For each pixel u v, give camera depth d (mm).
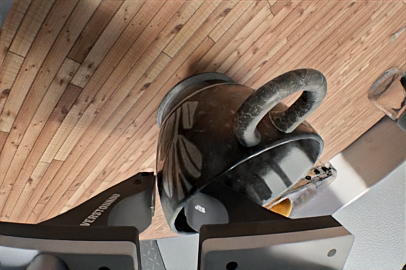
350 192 444
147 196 100
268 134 90
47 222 67
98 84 124
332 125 328
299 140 142
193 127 103
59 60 104
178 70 140
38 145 135
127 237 52
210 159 90
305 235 55
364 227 432
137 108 149
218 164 87
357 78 252
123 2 98
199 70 147
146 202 100
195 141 98
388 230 401
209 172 88
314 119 283
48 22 90
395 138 415
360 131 428
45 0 83
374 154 433
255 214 81
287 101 222
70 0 88
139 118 156
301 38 164
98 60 114
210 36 131
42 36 93
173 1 107
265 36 149
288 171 159
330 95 253
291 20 147
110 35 107
